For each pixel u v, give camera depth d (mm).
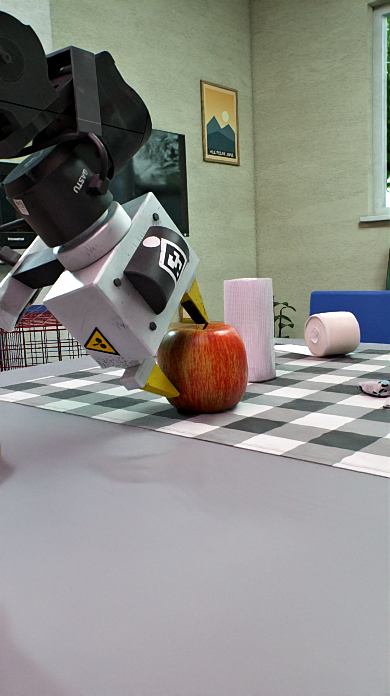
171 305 473
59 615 224
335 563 254
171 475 366
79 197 418
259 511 309
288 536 280
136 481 359
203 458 395
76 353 2203
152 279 433
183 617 220
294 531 285
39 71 385
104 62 434
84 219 423
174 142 3257
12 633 215
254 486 343
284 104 3711
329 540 274
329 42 3479
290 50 3639
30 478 371
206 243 3605
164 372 502
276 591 234
